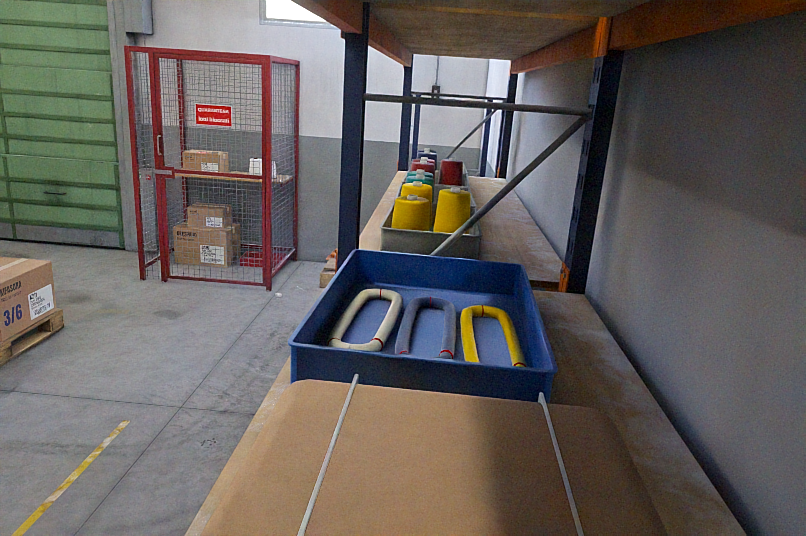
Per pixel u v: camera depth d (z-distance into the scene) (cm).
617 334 118.9
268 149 488.4
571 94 180.8
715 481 75.5
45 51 570.7
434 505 40.3
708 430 78.5
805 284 60.7
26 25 564.9
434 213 187.8
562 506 41.1
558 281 141.3
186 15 557.7
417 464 44.6
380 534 37.4
